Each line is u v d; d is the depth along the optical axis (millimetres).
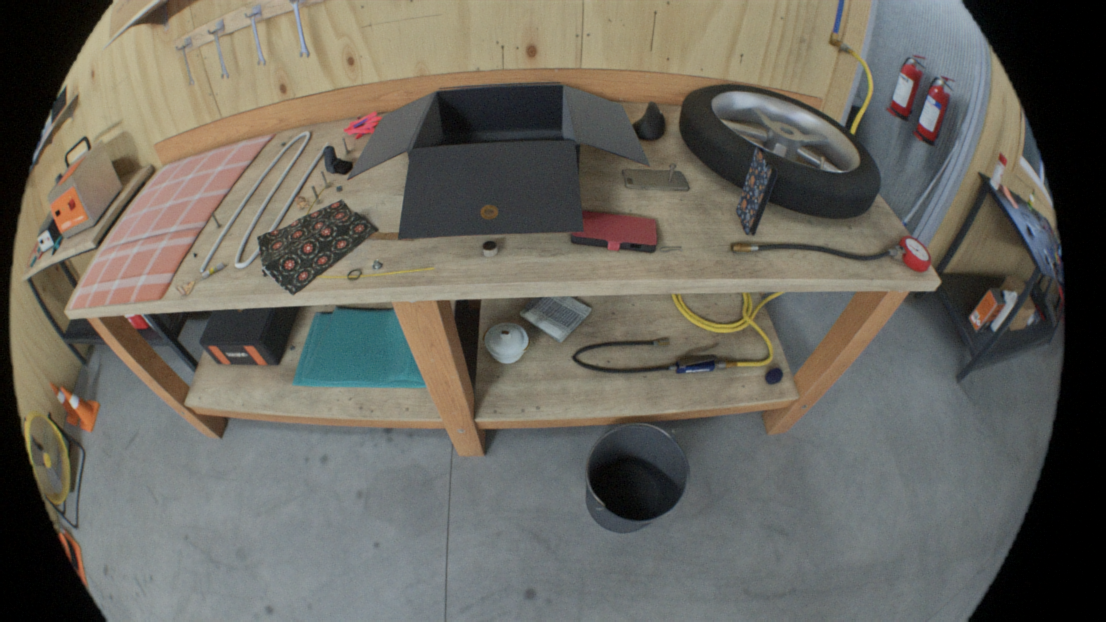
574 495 1334
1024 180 1061
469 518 1285
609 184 872
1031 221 1017
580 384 1283
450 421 1200
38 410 1002
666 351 1352
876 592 971
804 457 1362
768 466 1356
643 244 722
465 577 1160
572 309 1446
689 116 908
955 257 1655
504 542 1236
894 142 2035
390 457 1415
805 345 1685
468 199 680
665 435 1184
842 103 1093
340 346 1367
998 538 833
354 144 1031
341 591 1100
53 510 811
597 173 899
